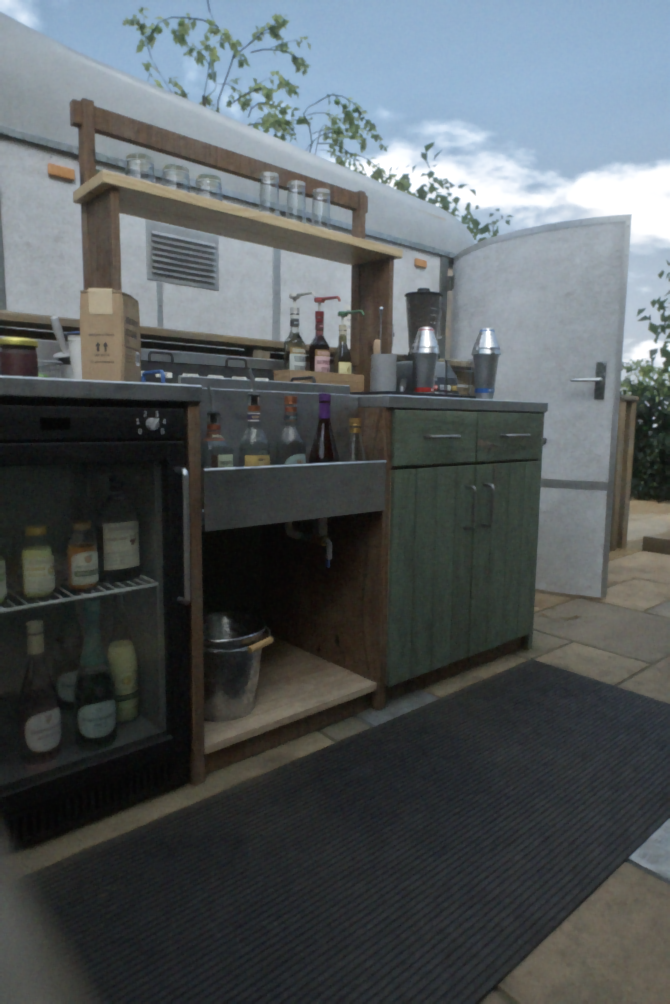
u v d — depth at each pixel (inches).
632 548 167.56
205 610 82.89
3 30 82.93
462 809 54.05
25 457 45.01
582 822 52.52
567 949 40.21
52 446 46.13
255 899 43.76
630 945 40.60
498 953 39.50
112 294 51.46
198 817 52.48
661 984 37.79
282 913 42.45
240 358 78.22
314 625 80.19
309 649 81.33
